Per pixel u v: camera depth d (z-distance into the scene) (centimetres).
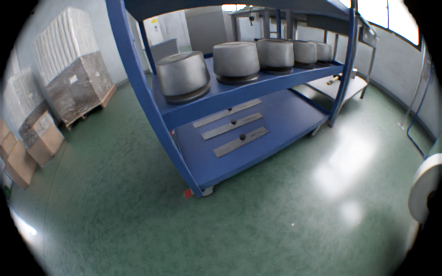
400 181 31.5
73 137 127.1
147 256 39.5
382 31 61.9
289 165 67.2
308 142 75.9
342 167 57.9
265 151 58.3
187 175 37.7
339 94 55.4
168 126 28.9
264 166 69.6
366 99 102.9
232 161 57.1
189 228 50.6
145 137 100.1
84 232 41.4
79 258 26.0
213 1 40.9
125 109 146.7
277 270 31.9
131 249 40.9
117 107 158.3
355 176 51.1
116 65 217.2
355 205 40.2
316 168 62.2
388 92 103.5
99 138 110.9
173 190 65.6
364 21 28.5
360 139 67.5
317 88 81.5
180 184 67.9
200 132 72.9
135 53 16.0
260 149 59.6
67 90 117.6
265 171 67.3
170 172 74.1
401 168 36.3
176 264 37.9
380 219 26.7
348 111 91.5
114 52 198.6
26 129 73.0
